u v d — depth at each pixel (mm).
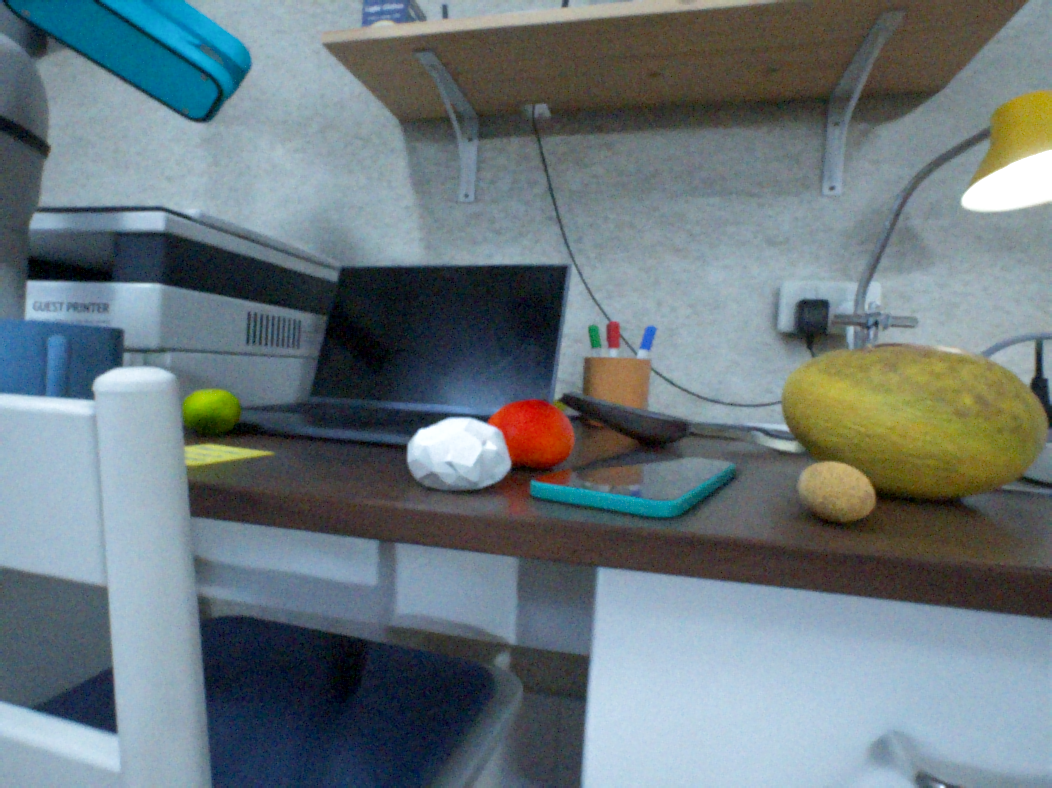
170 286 550
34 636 814
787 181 782
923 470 295
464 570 821
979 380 286
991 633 226
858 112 762
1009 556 218
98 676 517
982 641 226
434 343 673
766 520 258
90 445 188
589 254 841
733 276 797
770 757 244
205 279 590
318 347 804
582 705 835
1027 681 223
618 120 831
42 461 194
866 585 217
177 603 196
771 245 786
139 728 194
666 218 817
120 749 197
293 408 600
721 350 801
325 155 935
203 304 589
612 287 834
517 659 866
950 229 739
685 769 251
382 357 687
